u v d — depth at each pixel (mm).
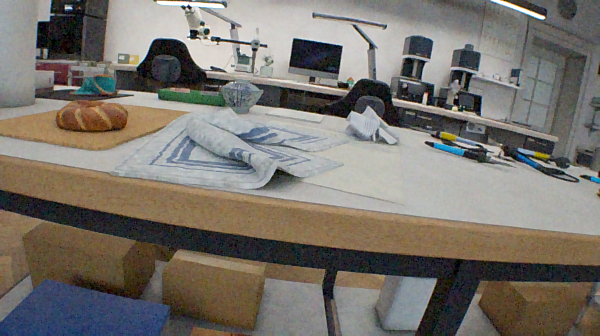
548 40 3206
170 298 945
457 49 3020
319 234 284
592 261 300
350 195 322
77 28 2727
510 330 978
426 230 284
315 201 292
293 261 358
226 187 292
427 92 2971
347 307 1135
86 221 346
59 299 686
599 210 424
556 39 3195
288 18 3228
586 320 1405
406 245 288
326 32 3269
